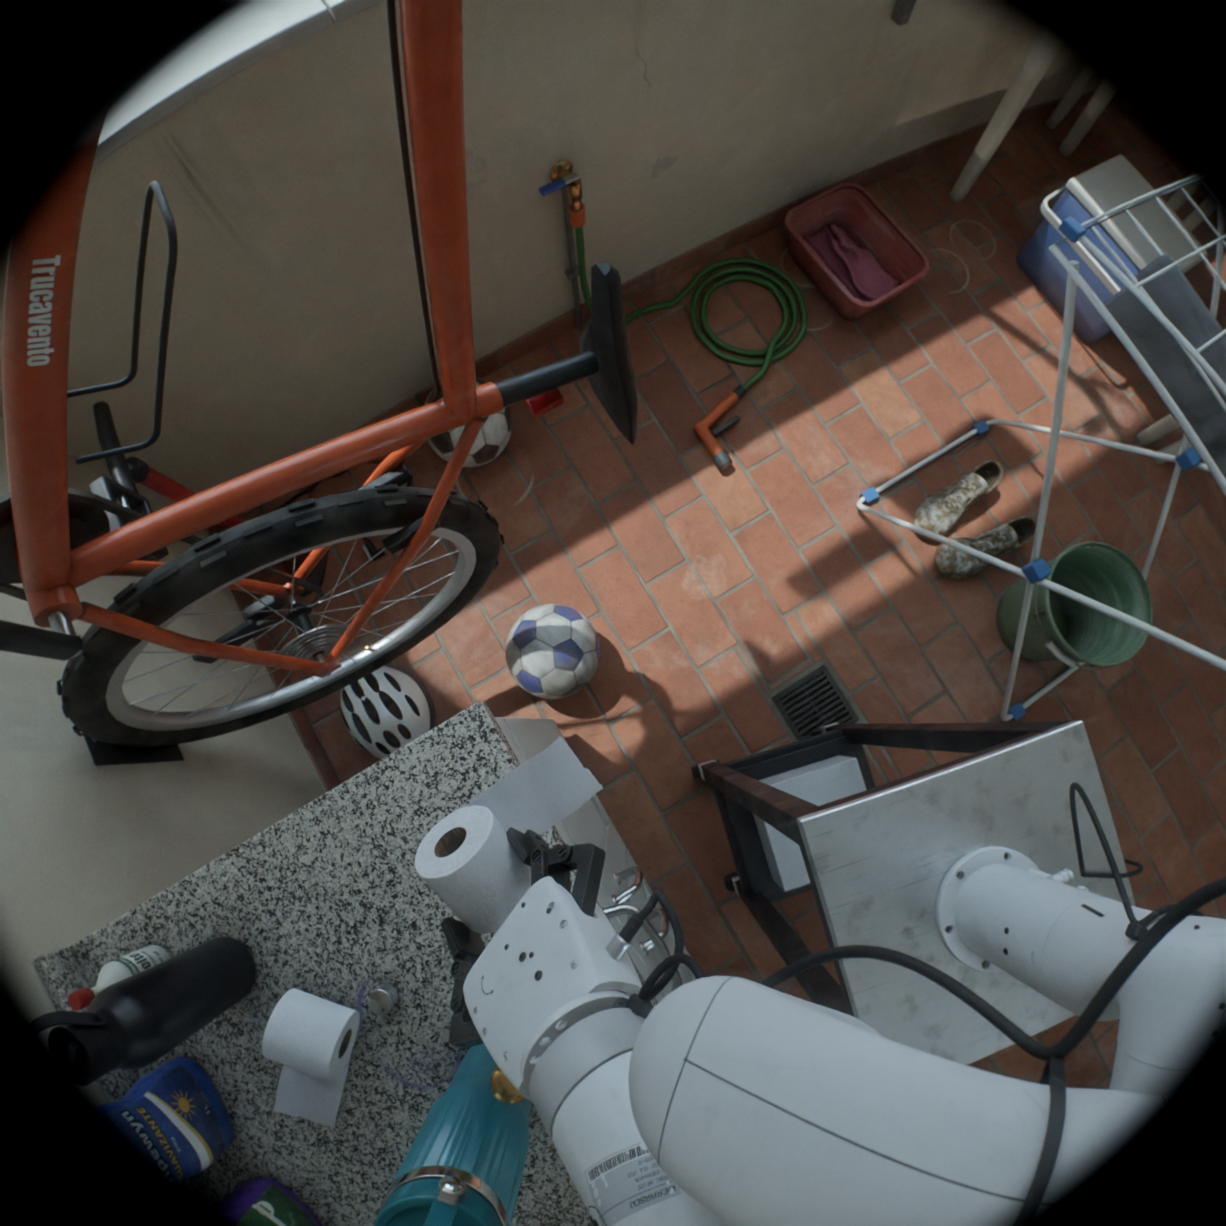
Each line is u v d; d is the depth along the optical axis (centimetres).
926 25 123.8
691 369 167.2
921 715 152.4
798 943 94.4
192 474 135.5
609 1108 26.8
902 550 159.2
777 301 170.9
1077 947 41.7
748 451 163.4
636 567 158.2
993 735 76.0
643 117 115.8
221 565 61.8
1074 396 167.2
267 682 142.8
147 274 88.5
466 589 112.0
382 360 139.8
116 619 55.3
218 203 85.8
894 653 154.9
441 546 158.8
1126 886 60.5
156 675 103.9
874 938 59.8
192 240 88.5
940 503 155.5
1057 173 181.3
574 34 91.9
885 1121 16.1
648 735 151.3
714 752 150.7
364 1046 57.6
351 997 58.4
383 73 82.1
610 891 85.7
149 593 60.0
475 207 115.4
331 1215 54.3
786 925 103.1
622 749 150.9
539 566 158.1
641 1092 21.3
